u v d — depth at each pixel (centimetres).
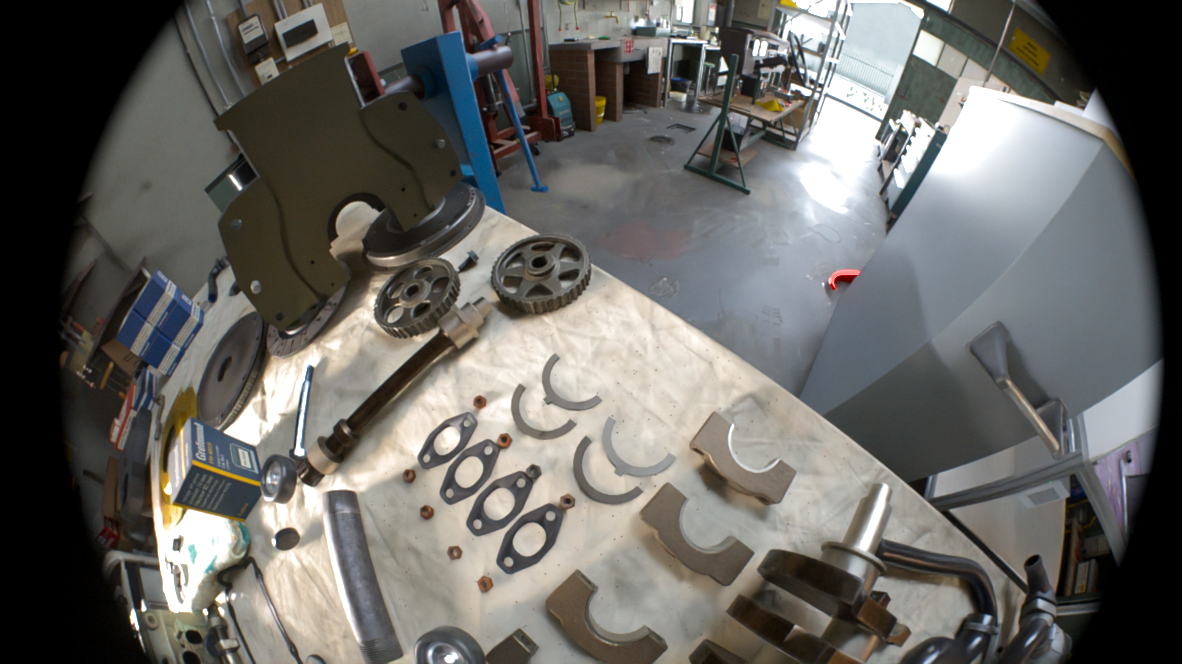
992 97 20.1
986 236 25.5
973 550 17.4
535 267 39.3
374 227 44.5
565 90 219.8
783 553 17.2
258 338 33.6
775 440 28.3
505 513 25.2
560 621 20.2
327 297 31.0
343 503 21.4
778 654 12.9
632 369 32.7
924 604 16.2
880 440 58.2
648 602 21.1
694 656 14.3
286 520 21.8
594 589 20.5
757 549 23.0
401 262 41.3
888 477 24.8
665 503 23.8
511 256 40.1
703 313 133.6
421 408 30.3
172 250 54.8
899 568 19.4
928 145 117.3
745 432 28.9
